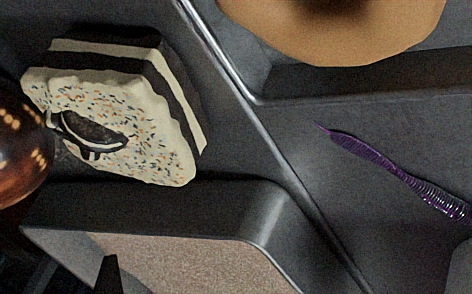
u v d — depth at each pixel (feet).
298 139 1.119
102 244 1.771
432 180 1.073
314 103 0.908
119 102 0.976
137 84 0.938
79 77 0.986
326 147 1.108
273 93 0.954
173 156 1.054
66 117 1.032
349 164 1.124
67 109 1.037
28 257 7.886
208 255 1.559
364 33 0.744
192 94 1.084
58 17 1.088
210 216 1.256
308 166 1.176
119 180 1.520
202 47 1.015
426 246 1.252
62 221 1.504
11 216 7.054
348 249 1.380
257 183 1.251
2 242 7.777
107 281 0.624
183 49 1.034
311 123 1.069
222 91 1.087
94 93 0.983
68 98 1.019
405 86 0.835
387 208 1.193
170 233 1.284
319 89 0.909
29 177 1.252
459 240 1.192
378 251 1.338
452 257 1.199
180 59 1.058
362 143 1.050
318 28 0.777
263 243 1.185
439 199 1.064
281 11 0.787
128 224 1.370
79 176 1.586
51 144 1.289
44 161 1.273
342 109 1.010
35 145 1.236
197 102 1.102
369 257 1.374
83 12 1.052
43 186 1.724
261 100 0.957
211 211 1.264
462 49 0.807
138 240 1.654
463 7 0.757
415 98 0.824
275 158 1.195
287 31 0.796
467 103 0.900
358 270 1.459
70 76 0.989
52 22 1.106
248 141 1.182
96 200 1.489
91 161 1.153
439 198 1.062
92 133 1.035
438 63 0.819
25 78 1.032
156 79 0.989
